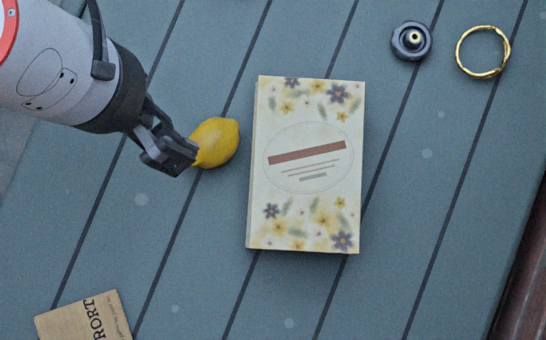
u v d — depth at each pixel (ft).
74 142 3.187
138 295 3.133
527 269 3.351
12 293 3.107
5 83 1.828
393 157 3.250
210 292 3.149
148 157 2.367
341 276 3.185
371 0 3.320
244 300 3.153
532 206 3.275
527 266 3.364
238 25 3.277
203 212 3.183
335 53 3.284
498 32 3.296
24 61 1.820
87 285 3.126
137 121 2.368
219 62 3.255
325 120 2.981
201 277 3.154
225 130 3.077
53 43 1.894
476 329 3.190
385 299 3.184
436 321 3.185
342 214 2.949
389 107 3.273
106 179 3.175
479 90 3.302
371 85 3.279
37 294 3.112
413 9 3.326
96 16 2.020
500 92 3.306
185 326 3.129
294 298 3.165
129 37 3.247
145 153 2.369
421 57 3.293
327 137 2.975
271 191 2.941
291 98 2.984
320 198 2.951
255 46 3.271
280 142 2.963
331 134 2.977
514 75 3.318
